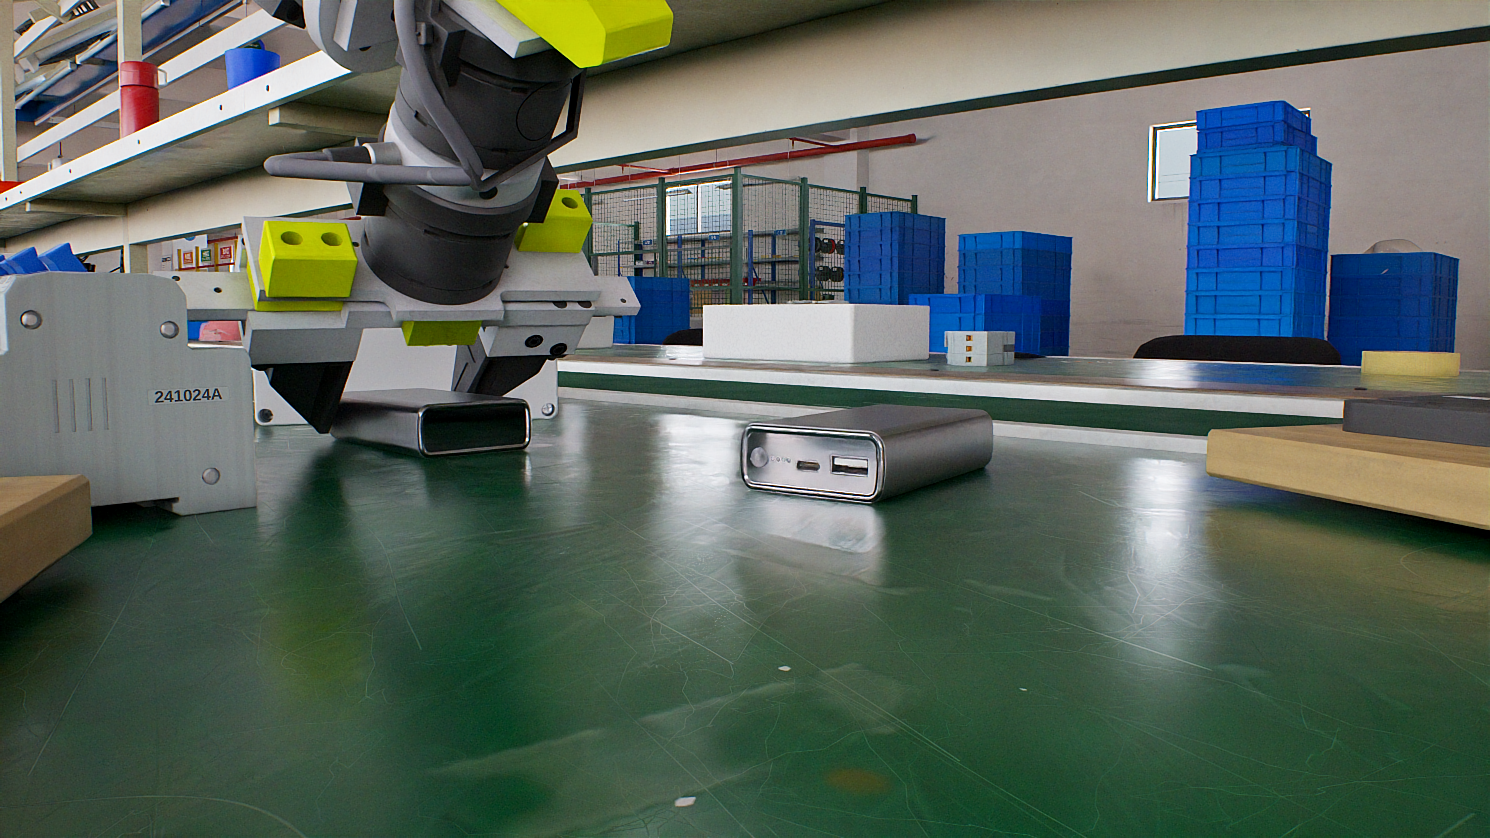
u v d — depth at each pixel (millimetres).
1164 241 10100
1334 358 1688
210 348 291
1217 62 662
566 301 453
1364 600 201
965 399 721
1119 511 298
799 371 900
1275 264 3926
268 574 221
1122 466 391
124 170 1737
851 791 121
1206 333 4117
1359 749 130
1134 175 10258
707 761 129
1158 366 1262
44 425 258
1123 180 10340
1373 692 151
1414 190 8570
